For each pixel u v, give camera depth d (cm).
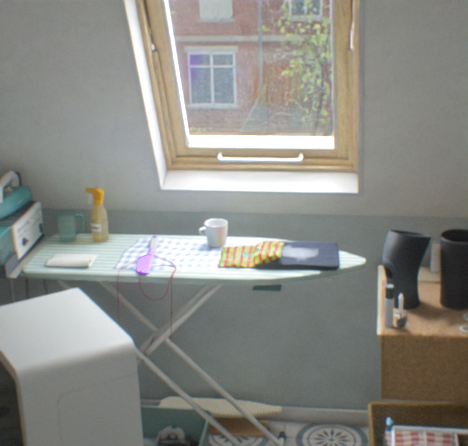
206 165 383.1
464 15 306.4
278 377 407.5
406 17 309.6
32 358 290.1
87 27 327.8
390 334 324.9
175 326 359.3
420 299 348.6
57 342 299.4
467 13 305.8
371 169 358.4
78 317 315.6
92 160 372.8
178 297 401.1
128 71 339.2
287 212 380.2
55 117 359.1
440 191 362.1
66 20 326.7
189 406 406.6
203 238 372.5
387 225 376.1
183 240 370.8
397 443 374.9
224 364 409.2
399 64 323.0
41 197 391.4
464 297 338.3
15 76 347.2
